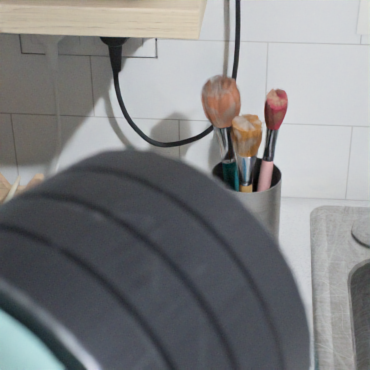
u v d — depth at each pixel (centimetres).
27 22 72.7
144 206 15.8
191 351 14.4
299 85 104.2
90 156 18.0
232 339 15.1
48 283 13.8
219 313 15.1
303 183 110.9
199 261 15.3
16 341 13.3
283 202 111.2
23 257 14.1
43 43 100.6
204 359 14.5
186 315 14.6
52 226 15.0
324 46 101.5
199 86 105.5
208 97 92.8
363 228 104.7
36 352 13.2
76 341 13.2
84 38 103.3
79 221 15.1
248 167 91.3
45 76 106.7
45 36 100.1
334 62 102.4
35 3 72.3
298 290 16.7
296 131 107.3
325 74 103.2
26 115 109.7
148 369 13.7
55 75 103.5
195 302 14.8
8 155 112.8
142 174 16.6
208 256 15.5
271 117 92.8
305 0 99.0
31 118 109.8
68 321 13.4
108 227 15.1
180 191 16.3
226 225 16.2
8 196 102.4
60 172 17.6
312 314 93.6
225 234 16.0
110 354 13.4
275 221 96.5
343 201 111.2
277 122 93.1
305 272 99.5
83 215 15.3
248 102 105.9
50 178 17.2
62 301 13.6
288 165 109.8
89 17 71.9
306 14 99.8
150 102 107.2
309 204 110.8
